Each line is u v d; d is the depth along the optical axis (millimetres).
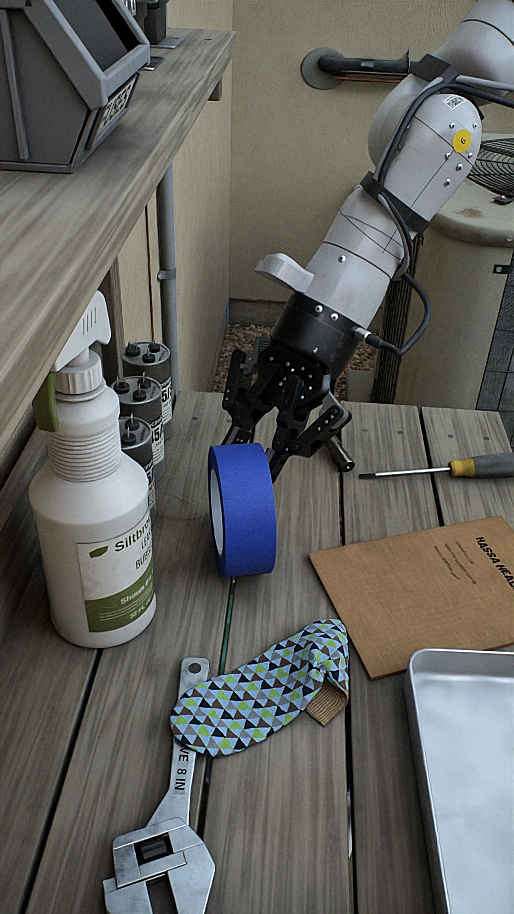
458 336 1609
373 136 670
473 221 1479
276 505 779
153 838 489
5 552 613
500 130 2522
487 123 2512
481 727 573
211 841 499
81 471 537
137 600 610
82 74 305
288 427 679
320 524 758
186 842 485
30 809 511
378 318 2951
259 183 2671
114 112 366
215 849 495
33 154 329
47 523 548
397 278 685
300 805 521
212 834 503
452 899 473
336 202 2694
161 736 560
